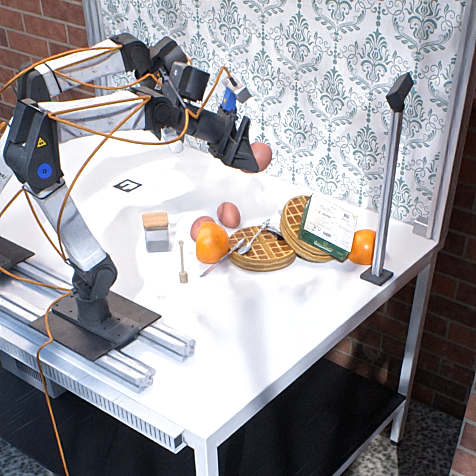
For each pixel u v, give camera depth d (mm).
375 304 1757
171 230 1941
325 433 2160
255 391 1474
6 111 3033
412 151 1872
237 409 1434
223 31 2020
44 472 2329
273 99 2042
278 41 1933
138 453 2083
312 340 1603
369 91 1854
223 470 2043
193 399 1453
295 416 2211
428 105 1780
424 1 1653
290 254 1797
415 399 2618
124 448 2096
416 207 1954
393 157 1577
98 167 2208
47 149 1244
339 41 1829
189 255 1850
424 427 2521
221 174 2192
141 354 1553
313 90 1950
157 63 1672
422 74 1747
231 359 1548
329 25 1822
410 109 1813
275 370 1524
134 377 1435
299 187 2142
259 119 2108
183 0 2044
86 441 2113
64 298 1600
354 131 1942
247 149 1491
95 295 1478
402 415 2349
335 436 2152
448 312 2329
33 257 1826
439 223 1892
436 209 1882
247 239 1841
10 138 1272
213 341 1592
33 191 1286
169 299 1705
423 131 1824
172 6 2078
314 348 1588
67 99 2785
